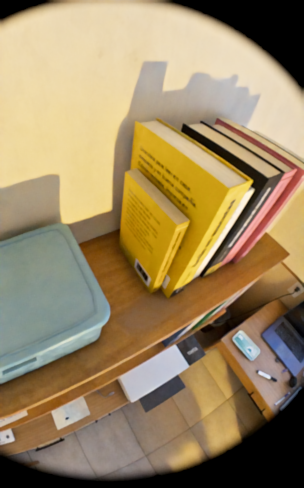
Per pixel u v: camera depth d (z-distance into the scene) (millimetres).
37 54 202
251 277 418
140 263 387
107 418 1499
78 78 239
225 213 229
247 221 303
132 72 260
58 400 559
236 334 1208
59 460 1288
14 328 236
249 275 421
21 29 176
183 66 282
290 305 1307
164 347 659
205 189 221
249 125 446
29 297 261
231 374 1691
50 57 209
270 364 1100
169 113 333
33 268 287
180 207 269
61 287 270
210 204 222
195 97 331
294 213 1119
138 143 303
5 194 306
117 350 331
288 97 432
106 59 235
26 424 880
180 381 980
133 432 1437
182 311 373
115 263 435
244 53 300
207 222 235
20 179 300
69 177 337
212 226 238
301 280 1190
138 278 414
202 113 363
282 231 1224
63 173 327
